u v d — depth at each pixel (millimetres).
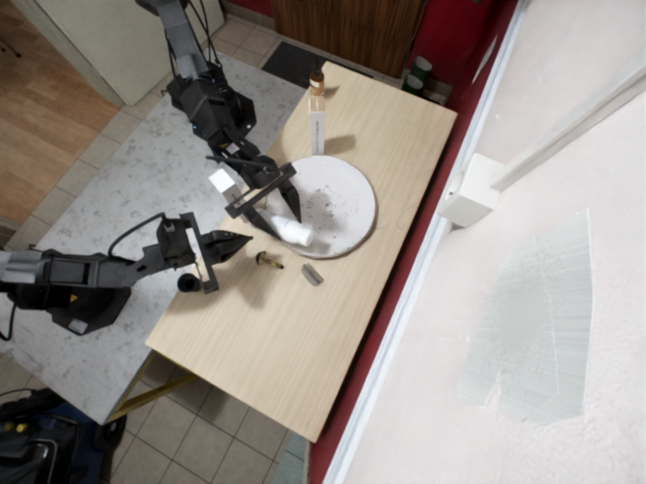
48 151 1606
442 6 1334
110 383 654
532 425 137
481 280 256
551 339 148
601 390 114
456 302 285
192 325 594
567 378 129
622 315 120
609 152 172
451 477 174
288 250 645
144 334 688
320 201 671
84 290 637
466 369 211
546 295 166
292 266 634
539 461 125
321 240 643
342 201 672
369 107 766
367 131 743
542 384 141
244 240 513
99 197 794
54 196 1523
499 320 200
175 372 1273
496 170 313
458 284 301
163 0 443
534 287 180
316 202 671
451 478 173
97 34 1336
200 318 599
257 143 852
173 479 1152
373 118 755
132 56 1530
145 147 844
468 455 169
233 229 658
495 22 1059
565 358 135
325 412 549
